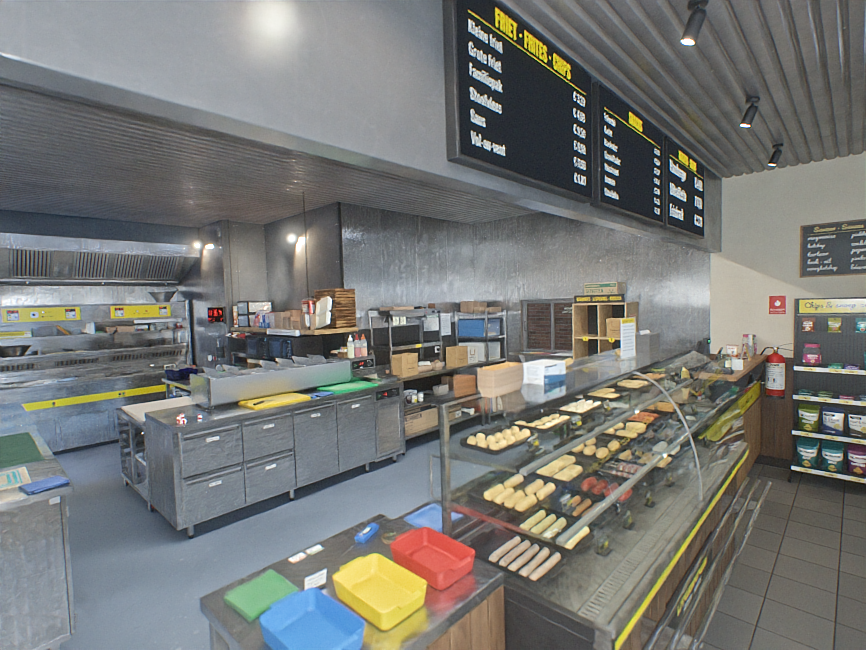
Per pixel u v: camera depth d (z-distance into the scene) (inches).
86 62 32.49
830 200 160.29
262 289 251.42
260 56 41.86
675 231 135.24
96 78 32.93
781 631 90.66
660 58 88.11
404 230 231.17
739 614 95.82
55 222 209.87
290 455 155.74
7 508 80.26
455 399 60.77
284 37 43.56
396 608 45.98
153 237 239.13
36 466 98.21
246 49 40.90
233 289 239.73
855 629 90.59
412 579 51.17
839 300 158.80
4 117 106.00
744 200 177.68
